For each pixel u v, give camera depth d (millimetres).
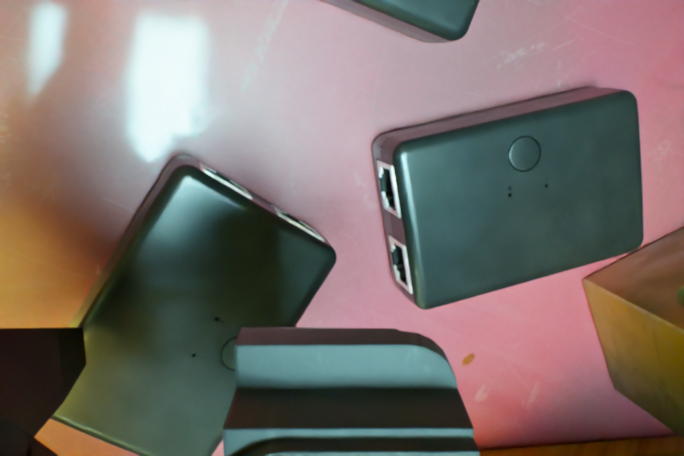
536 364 247
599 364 254
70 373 159
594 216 210
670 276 223
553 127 199
